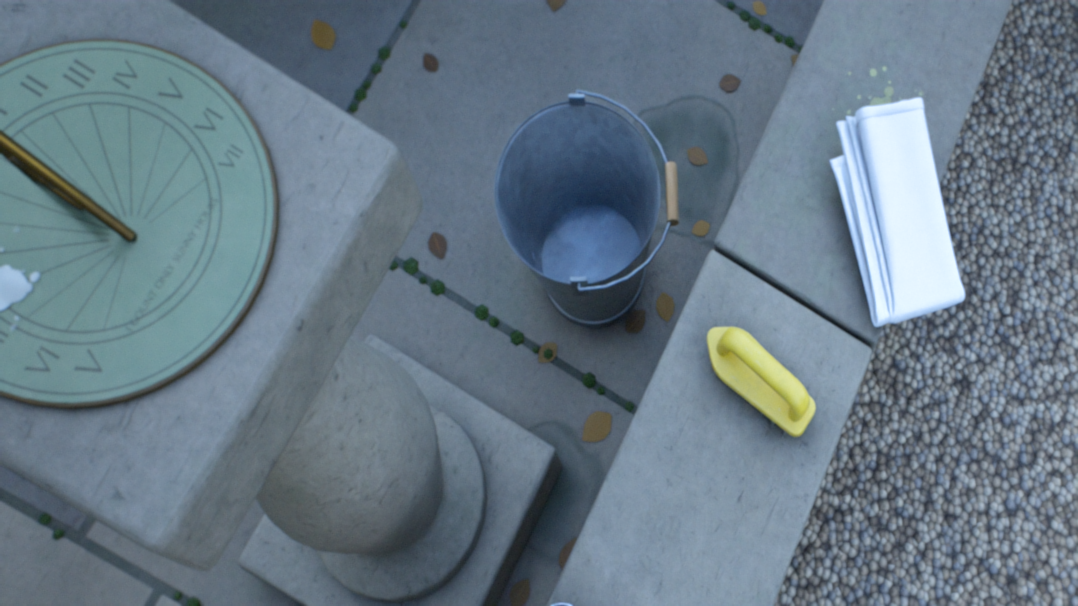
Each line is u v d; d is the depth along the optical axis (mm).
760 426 1186
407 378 1310
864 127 1217
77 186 802
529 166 1644
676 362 1193
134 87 827
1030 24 1931
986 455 1706
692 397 1184
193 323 787
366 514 1240
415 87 1850
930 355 1739
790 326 1222
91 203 772
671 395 1182
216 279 797
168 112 826
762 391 1158
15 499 1600
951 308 1766
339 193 832
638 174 1675
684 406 1180
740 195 1258
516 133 1582
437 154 1824
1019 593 1653
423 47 1872
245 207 814
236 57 850
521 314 1769
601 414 1740
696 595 1128
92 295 783
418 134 1829
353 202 832
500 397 1728
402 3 1887
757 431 1184
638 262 1606
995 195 1832
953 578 1646
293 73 1826
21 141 806
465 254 1784
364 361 1180
